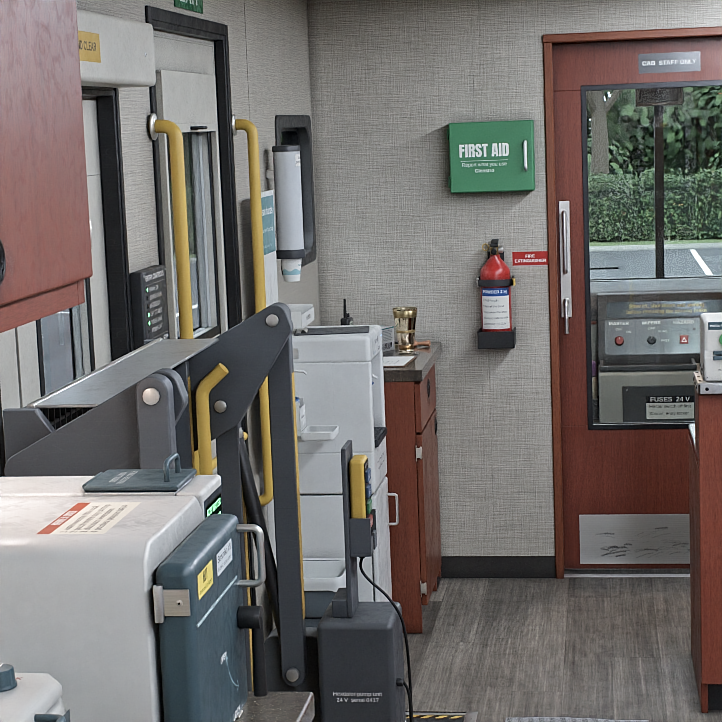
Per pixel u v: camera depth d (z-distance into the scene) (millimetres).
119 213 3665
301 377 5223
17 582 1984
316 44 6118
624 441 6262
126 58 3407
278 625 3646
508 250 6129
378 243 6191
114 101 3636
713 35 5930
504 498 6262
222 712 2097
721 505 4686
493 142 5972
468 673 5231
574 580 6234
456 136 5987
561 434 6291
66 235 2240
